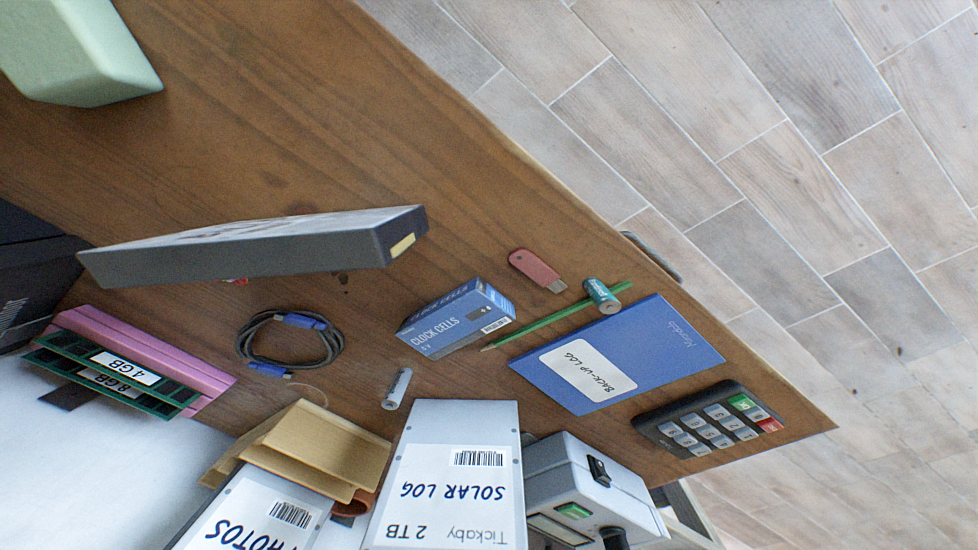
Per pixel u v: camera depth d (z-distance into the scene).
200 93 0.209
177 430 0.349
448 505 0.222
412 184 0.229
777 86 0.786
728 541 1.744
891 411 1.254
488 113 0.844
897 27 0.724
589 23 0.748
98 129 0.222
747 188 0.899
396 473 0.247
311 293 0.276
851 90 0.782
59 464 0.280
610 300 0.210
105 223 0.255
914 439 1.318
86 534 0.261
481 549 0.196
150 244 0.156
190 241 0.152
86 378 0.288
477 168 0.222
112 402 0.333
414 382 0.319
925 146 0.830
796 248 0.971
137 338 0.297
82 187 0.242
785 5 0.716
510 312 0.246
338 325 0.291
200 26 0.192
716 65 0.773
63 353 0.268
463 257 0.253
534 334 0.285
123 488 0.293
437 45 0.782
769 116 0.816
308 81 0.202
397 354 0.303
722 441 0.304
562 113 0.836
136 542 0.274
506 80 0.808
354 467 0.315
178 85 0.207
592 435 0.342
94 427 0.311
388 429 0.354
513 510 0.218
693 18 0.734
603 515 0.285
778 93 0.792
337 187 0.233
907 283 1.005
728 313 1.087
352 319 0.287
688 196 0.917
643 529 0.292
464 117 0.207
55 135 0.226
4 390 0.292
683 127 0.837
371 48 0.193
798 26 0.732
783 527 1.656
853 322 1.079
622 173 0.897
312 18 0.187
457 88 0.822
